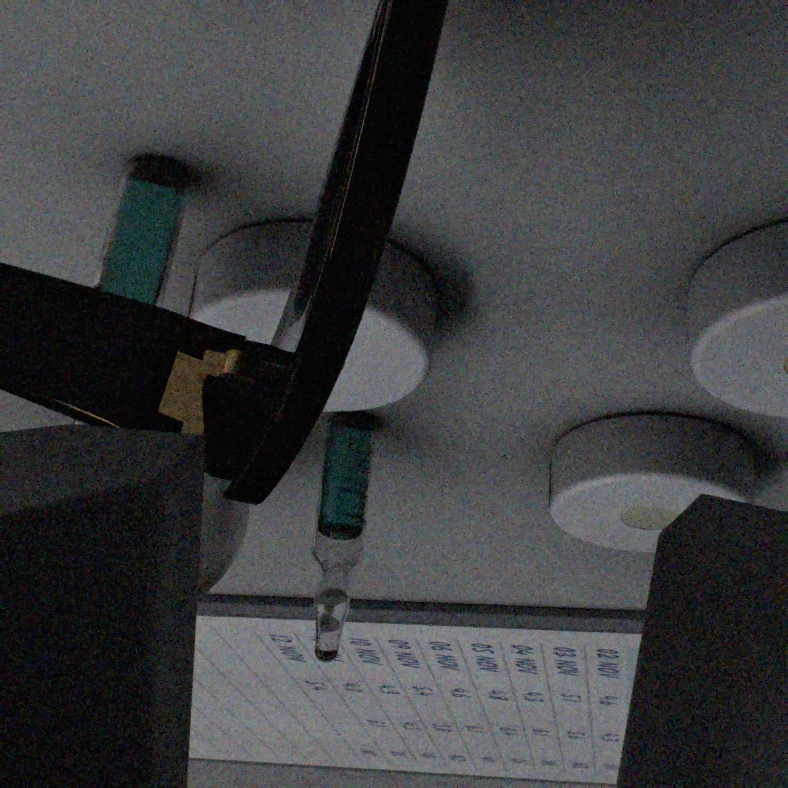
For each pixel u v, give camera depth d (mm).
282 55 164
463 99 168
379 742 505
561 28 155
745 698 61
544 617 349
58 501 70
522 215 190
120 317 141
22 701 70
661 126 169
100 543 75
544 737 472
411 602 356
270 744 528
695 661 70
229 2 156
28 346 138
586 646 367
